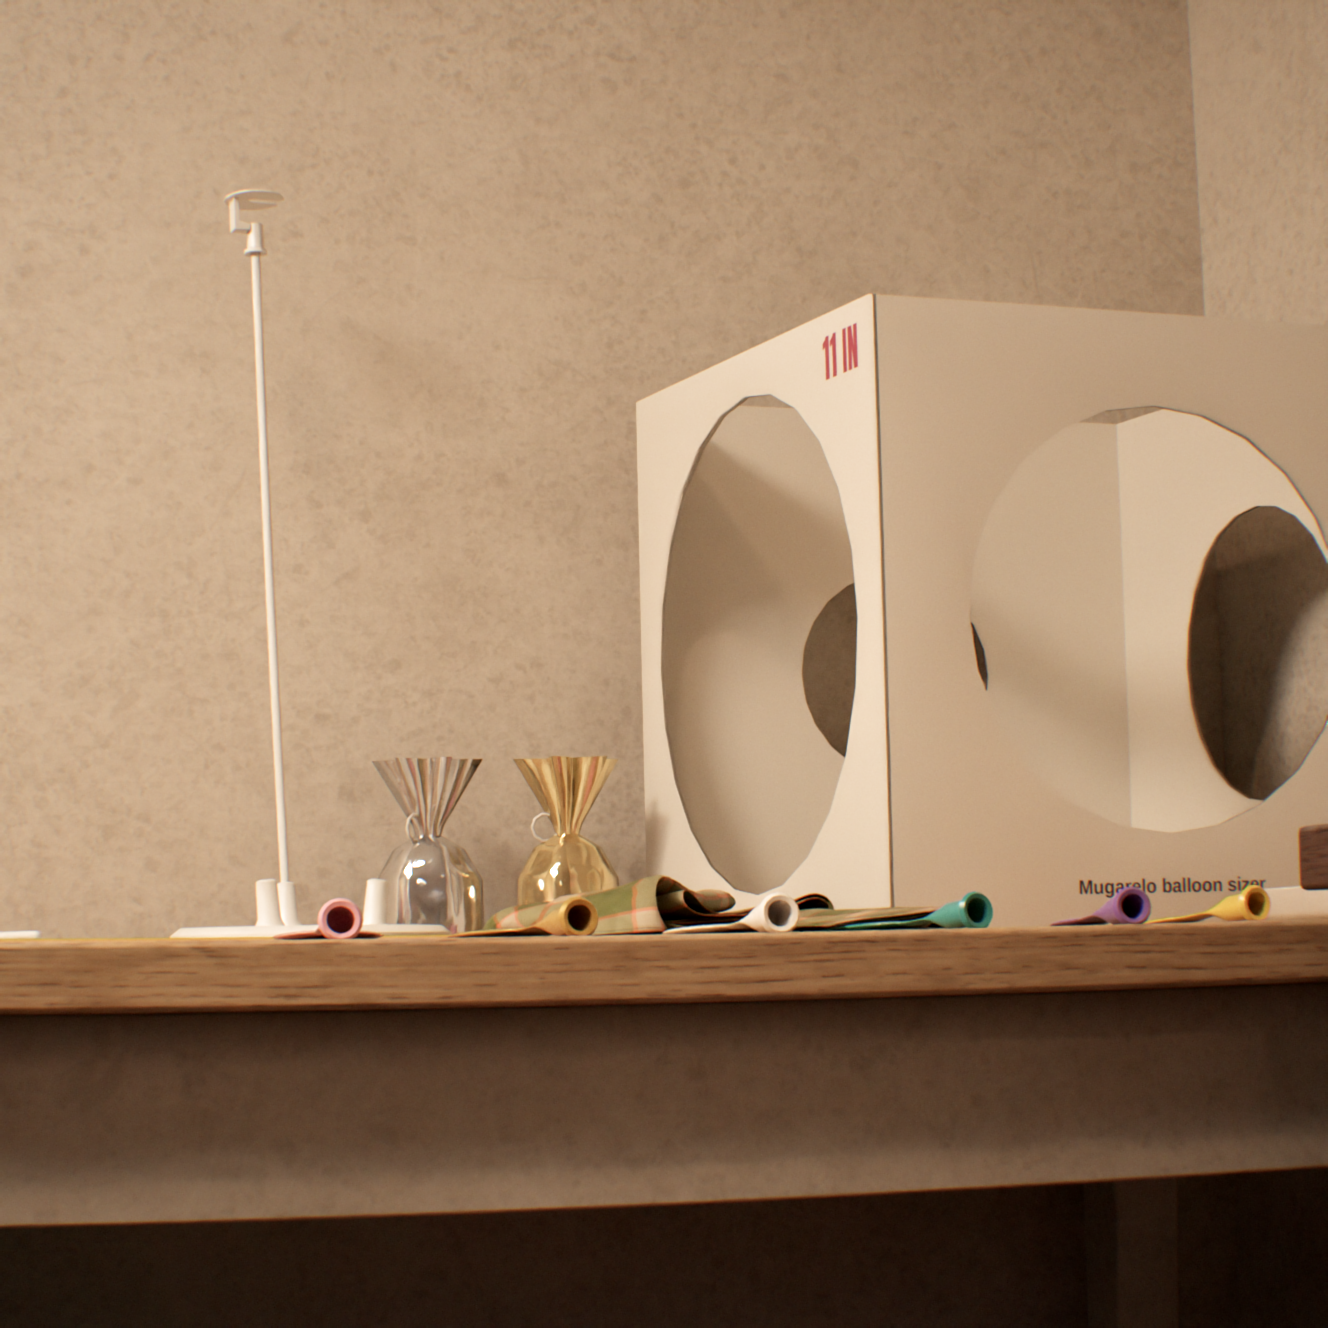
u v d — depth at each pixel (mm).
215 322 1940
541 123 2022
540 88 2024
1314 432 1760
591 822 1985
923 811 1650
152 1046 1276
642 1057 1343
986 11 2135
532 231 2013
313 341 1959
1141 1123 1416
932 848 1649
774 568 1992
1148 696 2047
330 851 1929
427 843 1866
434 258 1990
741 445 1992
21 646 1881
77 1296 1850
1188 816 1998
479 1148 1316
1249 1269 2084
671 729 1956
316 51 1978
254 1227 1890
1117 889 1685
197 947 1253
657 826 1930
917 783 1650
